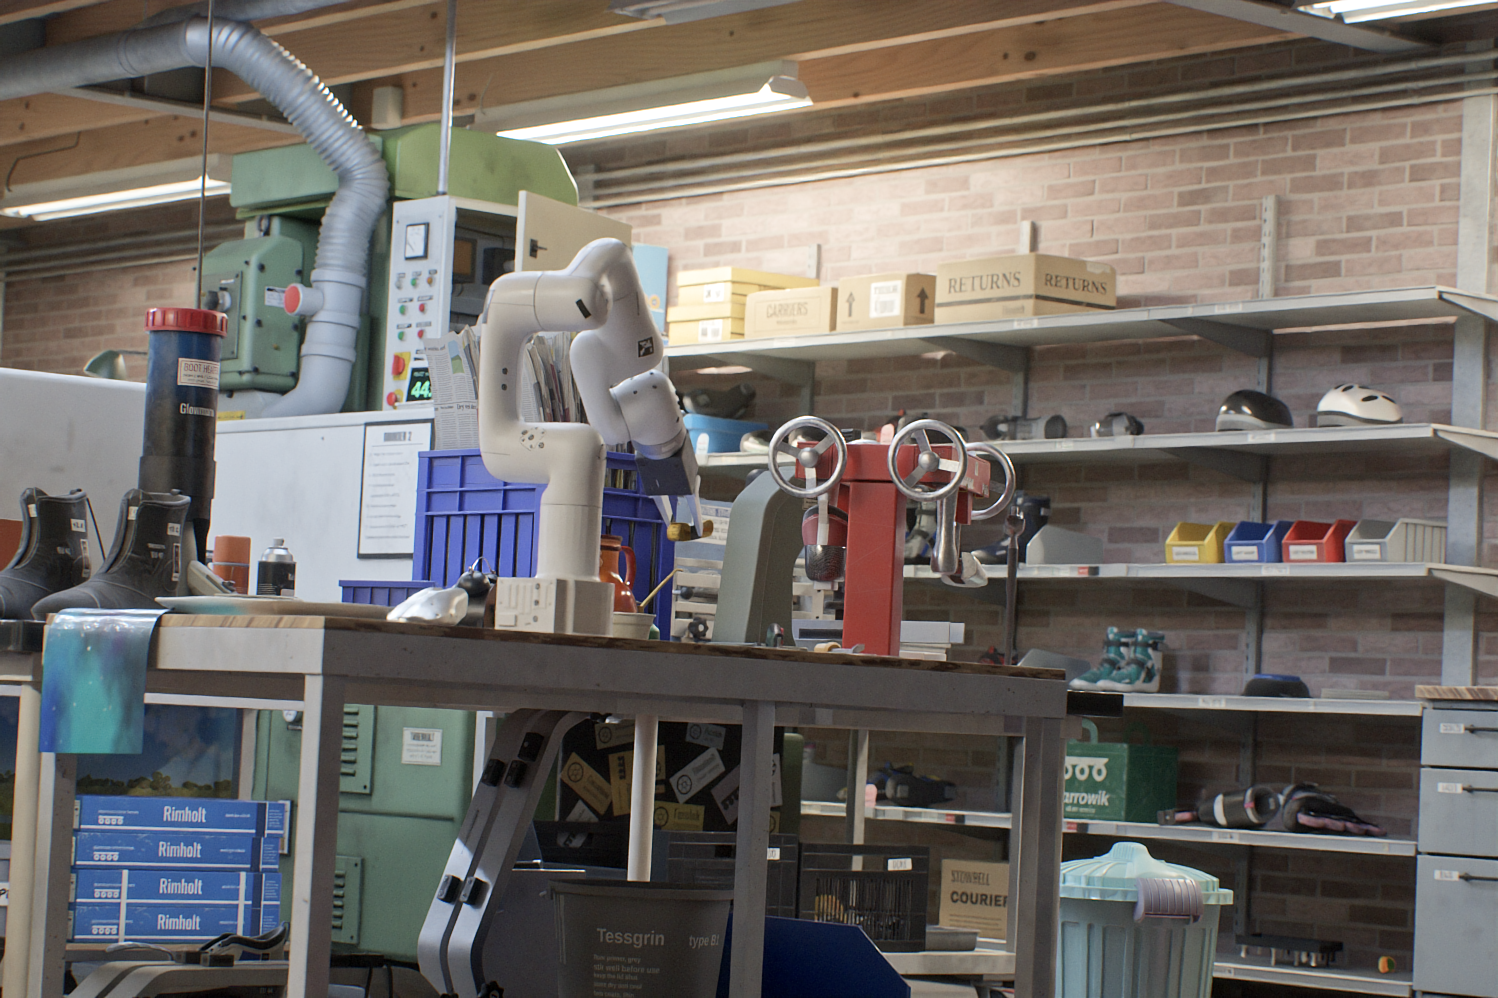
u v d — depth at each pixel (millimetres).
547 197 10494
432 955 6192
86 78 10586
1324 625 10549
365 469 9244
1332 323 10536
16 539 5440
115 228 15827
